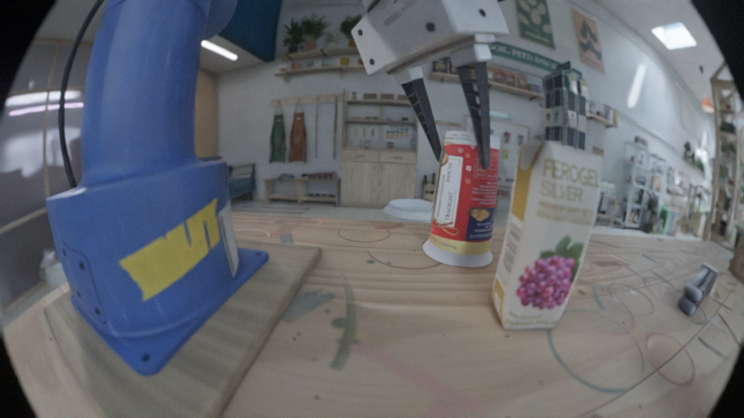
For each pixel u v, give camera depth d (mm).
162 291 75
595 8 1970
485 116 143
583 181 79
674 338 54
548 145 82
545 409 60
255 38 2426
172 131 85
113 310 57
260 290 129
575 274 92
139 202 62
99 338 54
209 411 51
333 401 75
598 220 3465
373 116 3260
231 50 2386
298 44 3037
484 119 143
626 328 87
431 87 3165
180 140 92
